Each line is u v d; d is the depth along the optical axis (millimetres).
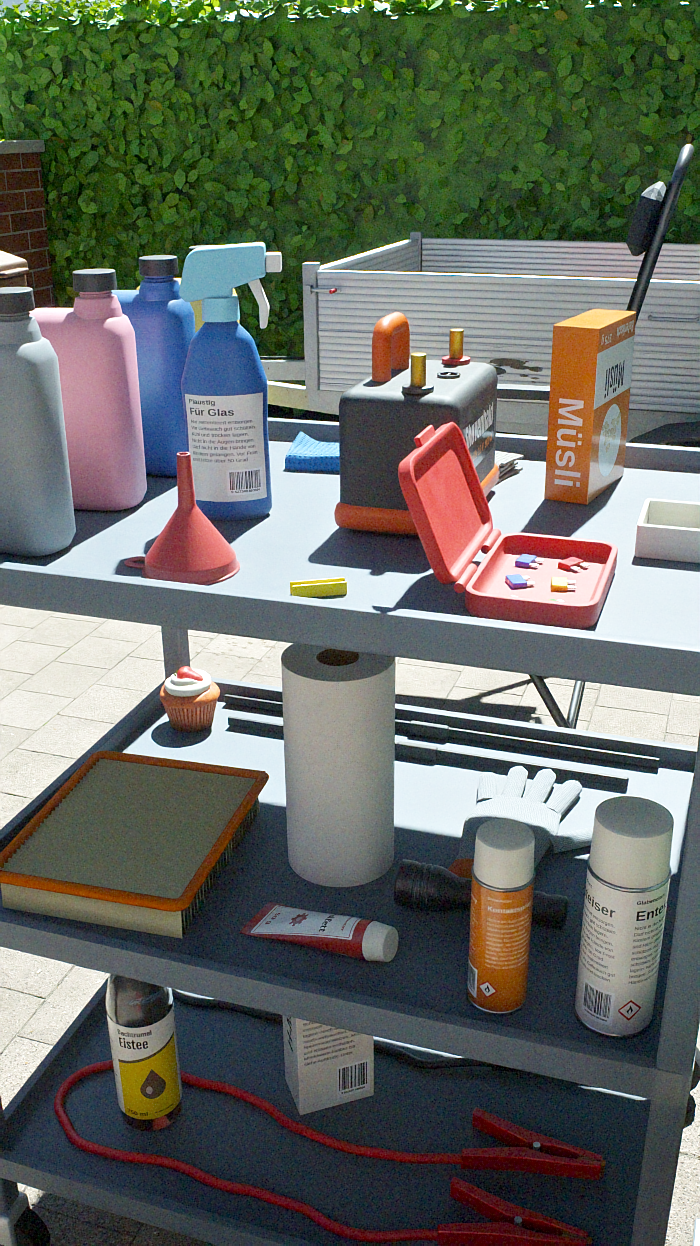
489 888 933
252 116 4655
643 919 906
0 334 925
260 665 2809
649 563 969
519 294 3068
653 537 970
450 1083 1343
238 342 1029
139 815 1198
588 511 1102
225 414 1044
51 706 2620
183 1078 1344
